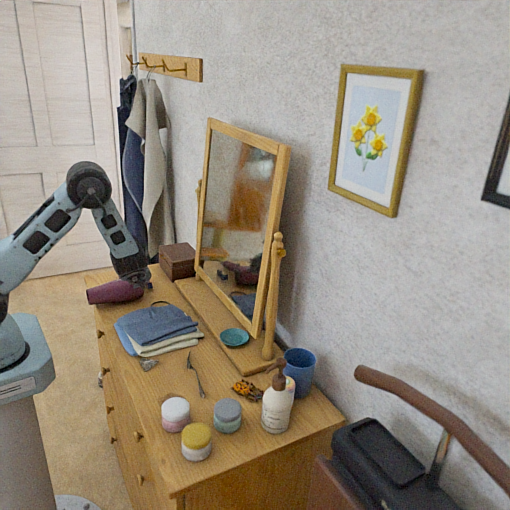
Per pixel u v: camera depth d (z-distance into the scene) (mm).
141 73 2224
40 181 3088
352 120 906
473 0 653
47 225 1029
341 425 1082
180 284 1606
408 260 849
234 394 1135
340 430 883
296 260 1210
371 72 827
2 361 1081
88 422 2103
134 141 2123
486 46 647
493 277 697
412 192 814
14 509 1262
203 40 1510
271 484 1064
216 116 1517
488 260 700
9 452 1175
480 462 657
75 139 3088
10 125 2863
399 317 896
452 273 765
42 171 3055
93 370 2441
